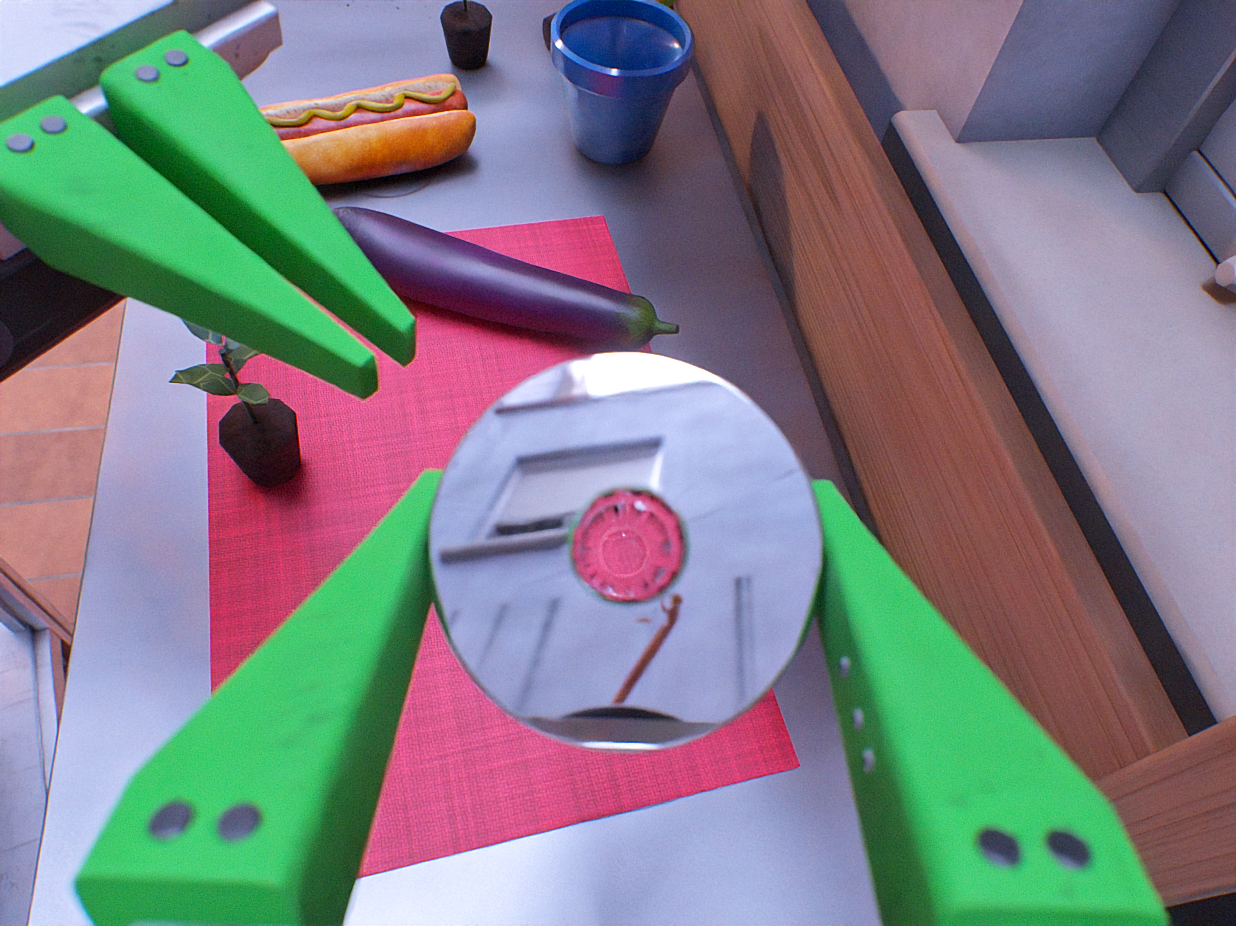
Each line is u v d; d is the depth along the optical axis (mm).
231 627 442
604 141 646
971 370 423
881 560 132
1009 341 483
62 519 1401
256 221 172
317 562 465
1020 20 500
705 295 601
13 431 1480
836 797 426
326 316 164
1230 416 458
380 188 630
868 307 512
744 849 409
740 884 400
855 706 118
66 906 372
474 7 692
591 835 406
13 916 974
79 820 390
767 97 631
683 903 394
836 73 549
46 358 1567
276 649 112
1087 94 552
